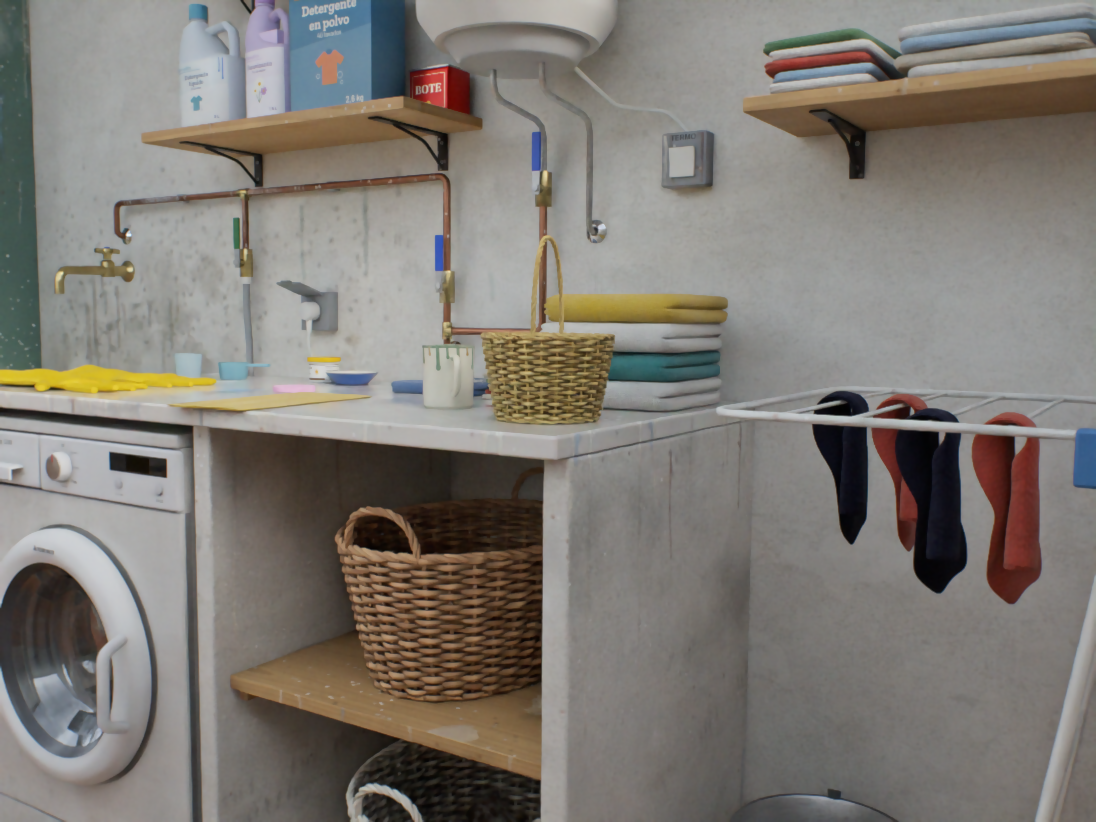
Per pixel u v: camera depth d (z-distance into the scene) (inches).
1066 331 58.42
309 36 78.95
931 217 61.90
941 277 61.84
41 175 110.61
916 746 64.69
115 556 68.01
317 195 88.98
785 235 66.84
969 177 60.59
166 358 101.55
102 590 65.72
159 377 80.06
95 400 66.47
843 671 66.88
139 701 65.44
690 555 61.09
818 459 66.75
